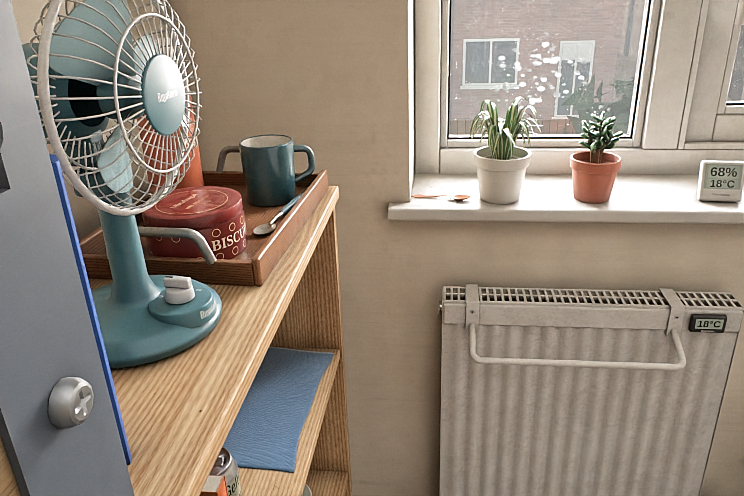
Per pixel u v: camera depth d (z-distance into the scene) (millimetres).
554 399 1232
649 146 1280
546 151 1307
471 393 1241
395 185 1183
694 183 1241
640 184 1245
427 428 1410
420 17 1225
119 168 544
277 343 1168
